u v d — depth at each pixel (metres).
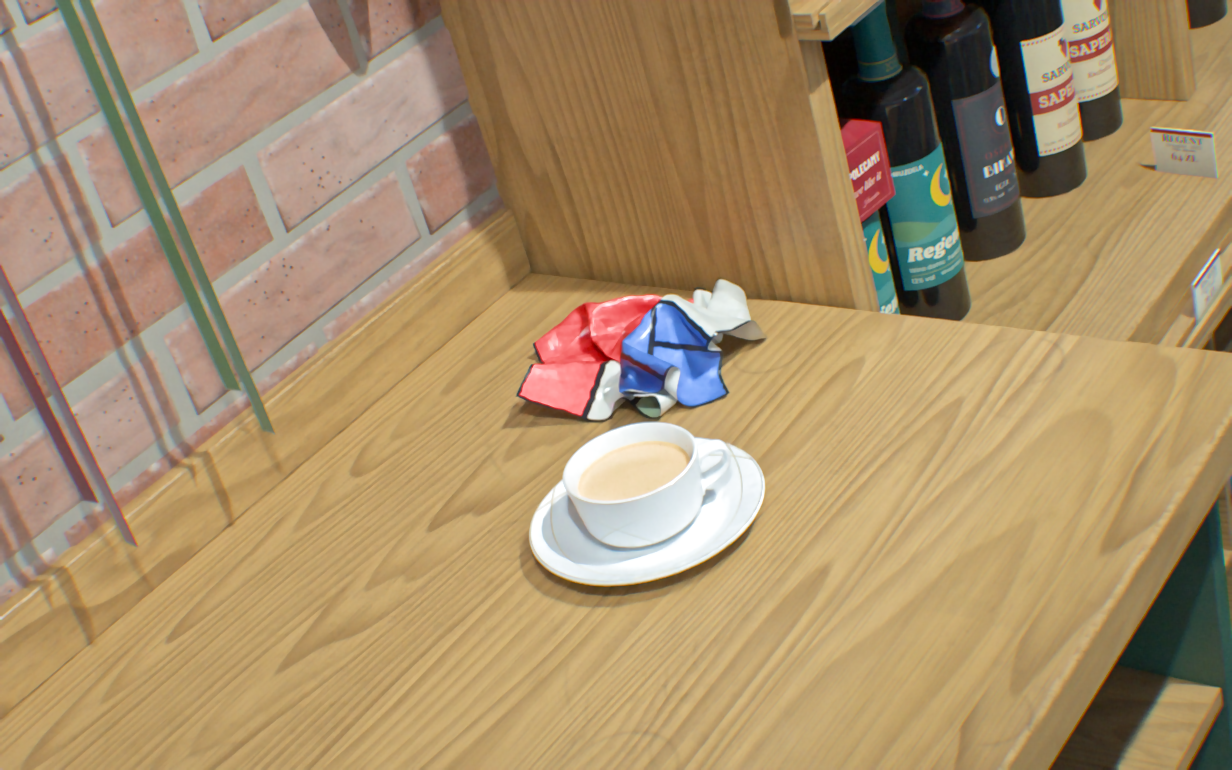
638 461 1.156
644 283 1.457
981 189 1.596
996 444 1.142
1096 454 1.106
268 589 1.212
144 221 1.222
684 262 1.418
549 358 1.380
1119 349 1.198
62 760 1.105
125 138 1.122
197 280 1.191
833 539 1.101
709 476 1.148
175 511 1.254
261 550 1.256
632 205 1.416
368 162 1.376
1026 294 1.565
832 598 1.053
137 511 1.228
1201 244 1.577
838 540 1.099
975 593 1.024
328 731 1.066
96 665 1.185
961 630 1.000
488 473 1.267
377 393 1.396
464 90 1.449
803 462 1.180
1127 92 1.840
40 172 1.151
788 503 1.145
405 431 1.347
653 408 1.279
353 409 1.378
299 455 1.339
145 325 1.232
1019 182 1.712
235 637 1.173
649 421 1.272
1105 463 1.096
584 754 0.992
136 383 1.232
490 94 1.439
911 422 1.188
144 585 1.239
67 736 1.125
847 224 1.314
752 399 1.262
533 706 1.038
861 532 1.100
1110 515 1.052
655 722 1.000
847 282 1.331
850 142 1.365
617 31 1.325
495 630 1.110
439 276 1.434
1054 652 0.965
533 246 1.510
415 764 1.020
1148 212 1.633
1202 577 1.255
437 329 1.440
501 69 1.416
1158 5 1.765
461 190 1.459
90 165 1.180
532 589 1.136
